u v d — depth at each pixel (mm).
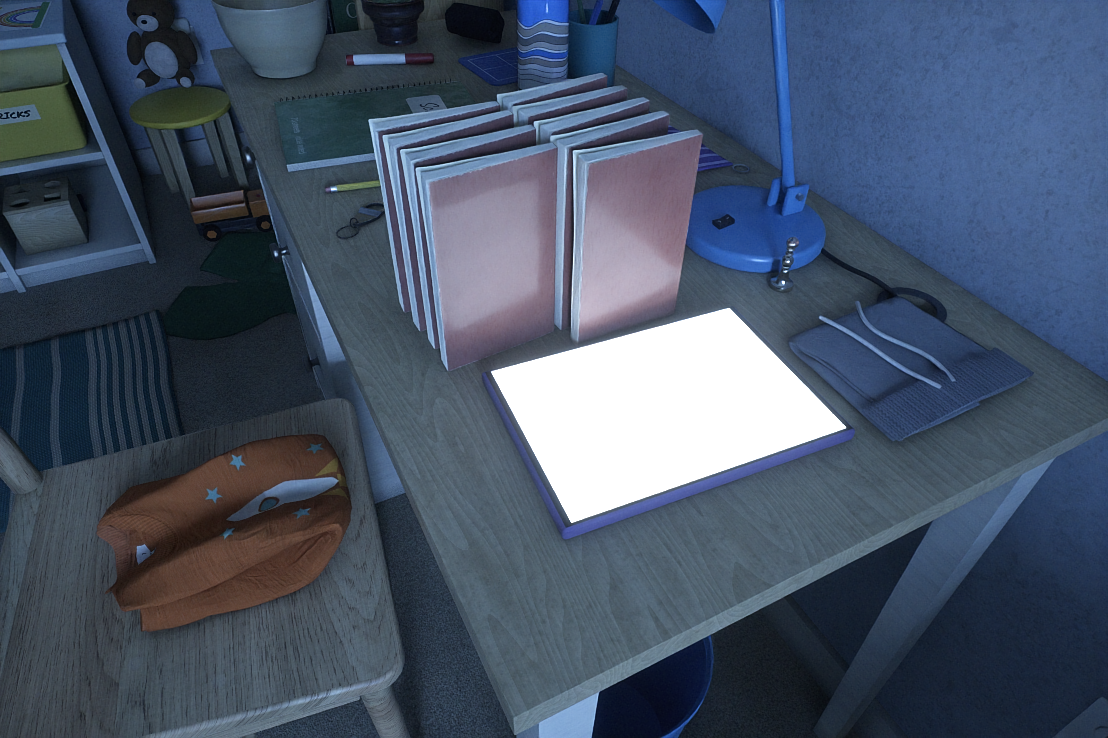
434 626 1254
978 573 843
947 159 723
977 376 614
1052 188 641
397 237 631
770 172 910
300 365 1744
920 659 975
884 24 741
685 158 577
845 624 1101
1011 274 699
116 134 2108
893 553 961
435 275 562
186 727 682
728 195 824
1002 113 661
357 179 876
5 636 744
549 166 554
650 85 1140
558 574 480
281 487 833
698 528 509
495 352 642
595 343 637
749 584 477
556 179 566
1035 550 766
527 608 461
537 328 653
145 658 730
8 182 2114
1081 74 594
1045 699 811
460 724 1134
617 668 438
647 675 1131
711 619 460
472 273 575
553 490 516
